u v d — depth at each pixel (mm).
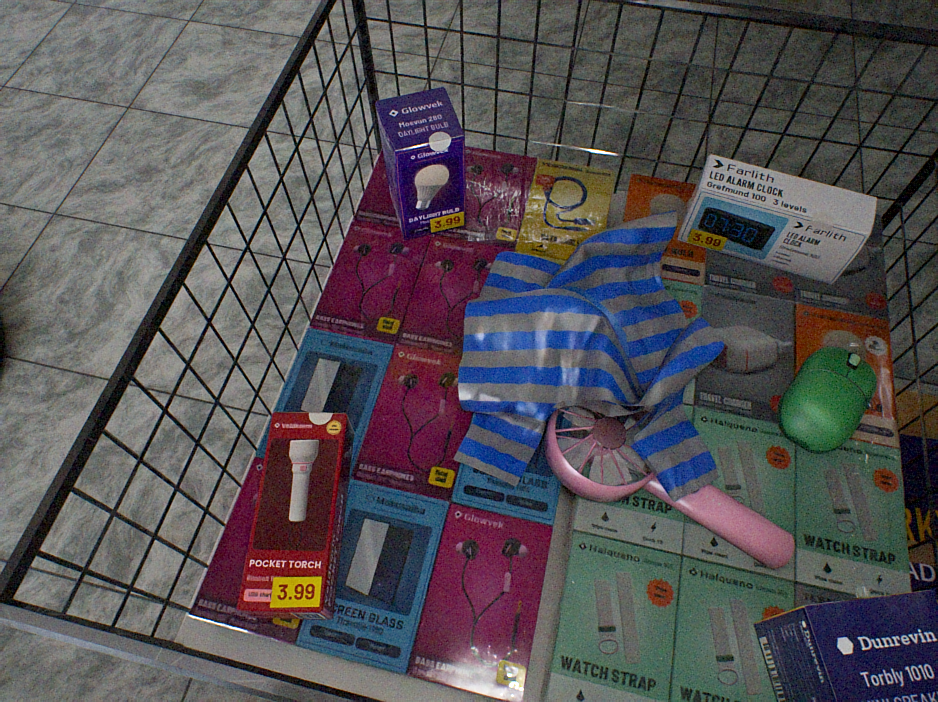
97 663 989
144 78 1622
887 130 1510
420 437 561
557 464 512
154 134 1528
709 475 510
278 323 1276
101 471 1135
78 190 1447
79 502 1109
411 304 627
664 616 491
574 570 508
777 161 1467
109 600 1032
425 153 571
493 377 520
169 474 1131
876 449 552
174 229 1391
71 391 1209
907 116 1531
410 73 1621
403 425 567
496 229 670
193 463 1140
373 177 706
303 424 524
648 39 1674
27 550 342
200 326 1274
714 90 1580
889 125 1518
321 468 507
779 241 611
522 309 525
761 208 587
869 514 526
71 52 1673
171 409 1190
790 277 638
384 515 529
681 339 497
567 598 498
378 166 713
